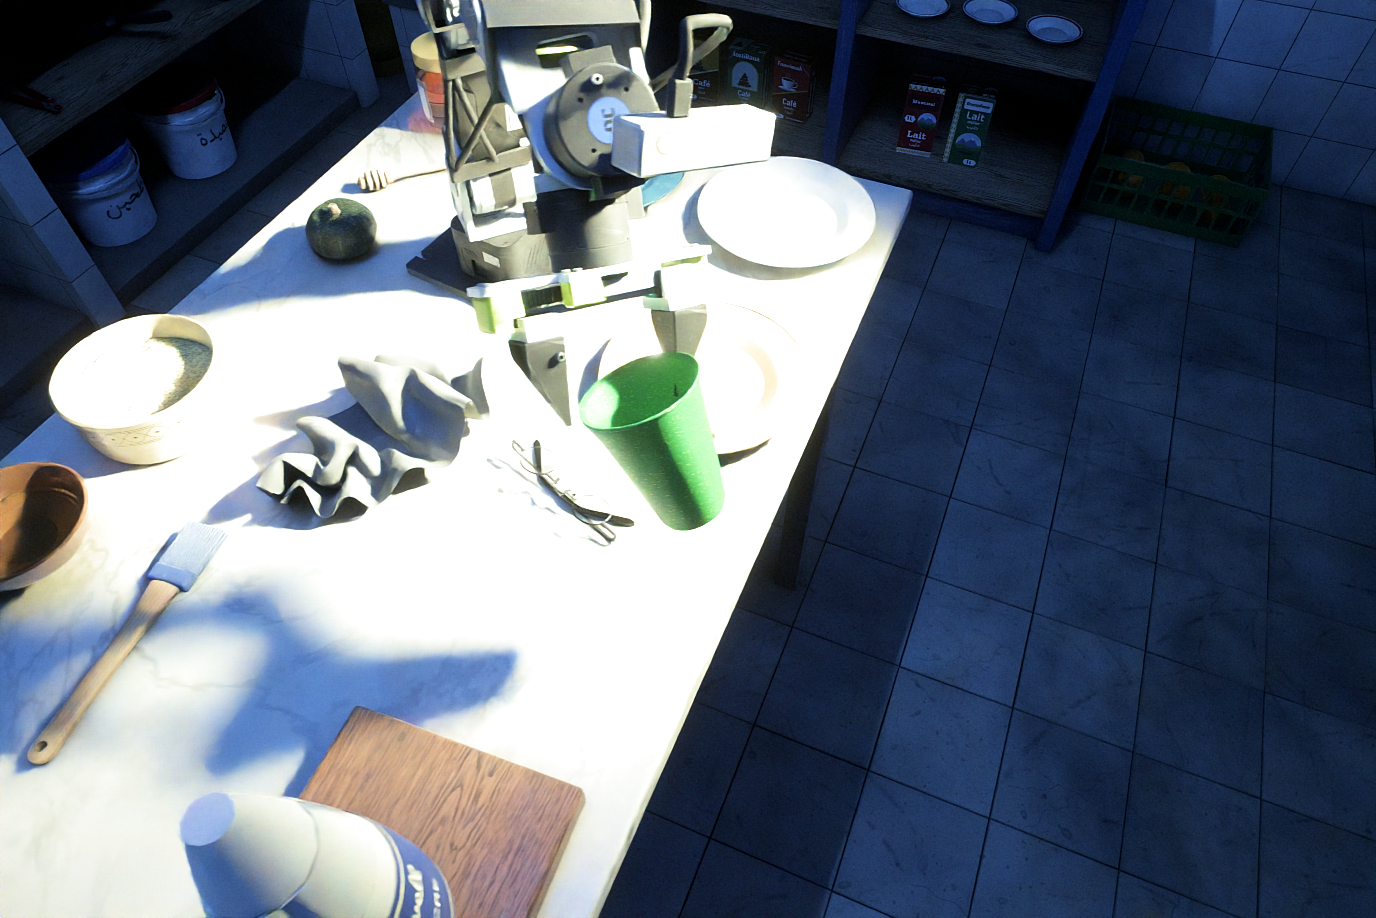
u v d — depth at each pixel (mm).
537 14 489
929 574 1732
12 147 1793
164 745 662
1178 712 1567
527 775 626
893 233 1031
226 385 839
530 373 577
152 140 2321
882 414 1979
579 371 894
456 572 753
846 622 1668
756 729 1543
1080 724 1552
